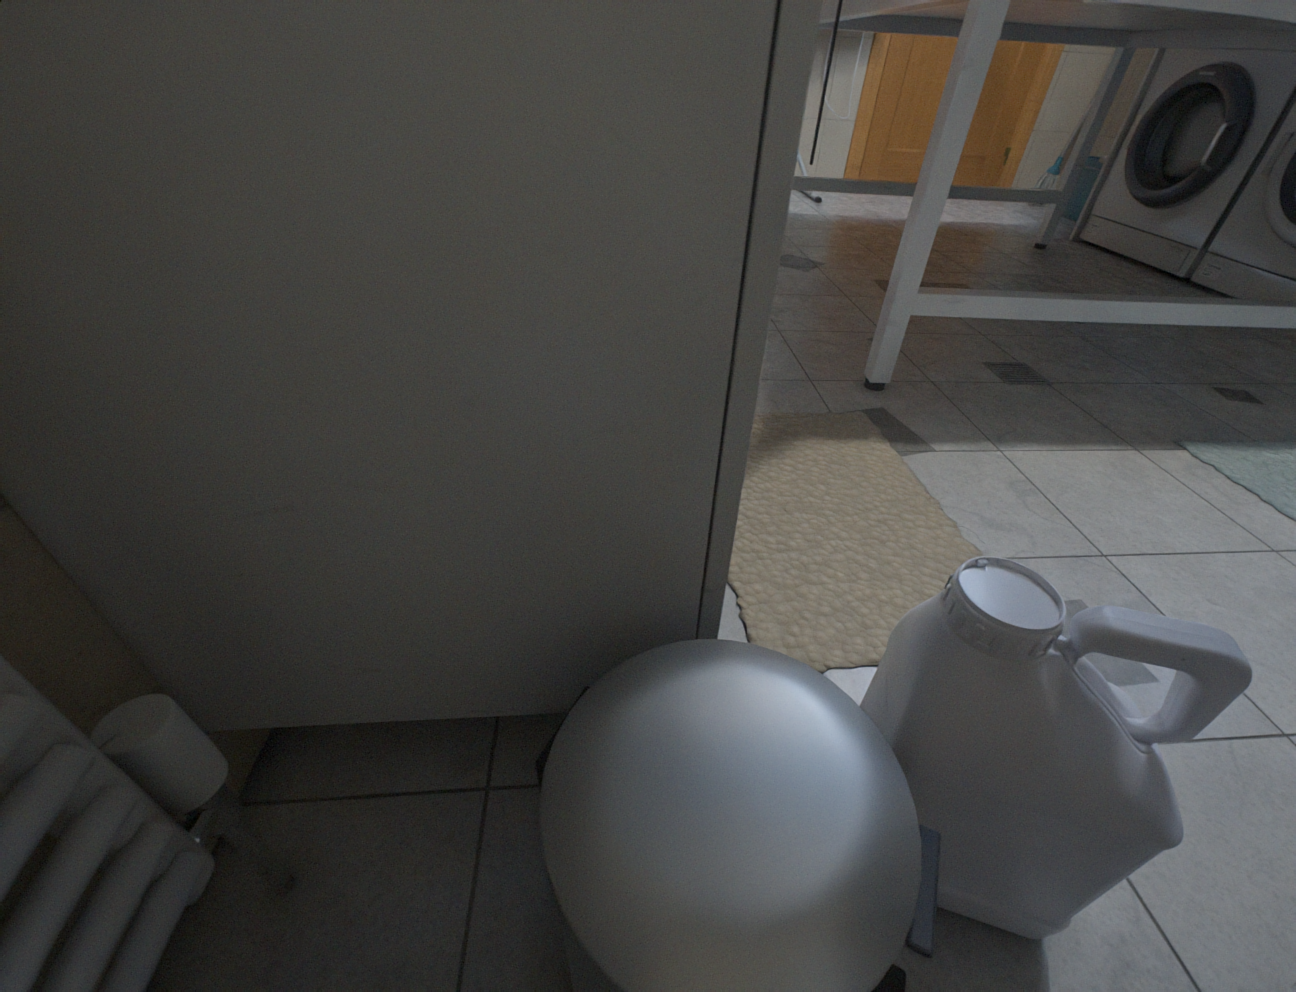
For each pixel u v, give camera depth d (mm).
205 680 456
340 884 499
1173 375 1482
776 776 307
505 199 269
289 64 232
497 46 234
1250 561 911
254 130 244
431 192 264
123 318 285
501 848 529
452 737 611
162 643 426
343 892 495
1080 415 1277
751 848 279
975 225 2822
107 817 295
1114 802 375
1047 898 447
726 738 323
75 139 240
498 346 312
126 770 335
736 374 338
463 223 273
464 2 225
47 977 272
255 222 265
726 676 357
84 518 353
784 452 1081
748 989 243
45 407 308
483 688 496
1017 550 901
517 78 241
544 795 307
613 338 316
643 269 295
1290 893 536
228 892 491
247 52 228
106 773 305
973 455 1118
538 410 338
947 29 2021
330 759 585
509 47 235
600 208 275
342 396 321
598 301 303
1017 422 1235
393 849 523
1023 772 374
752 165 270
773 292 310
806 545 880
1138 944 498
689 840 280
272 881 474
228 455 336
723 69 246
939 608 393
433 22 228
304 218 265
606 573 425
